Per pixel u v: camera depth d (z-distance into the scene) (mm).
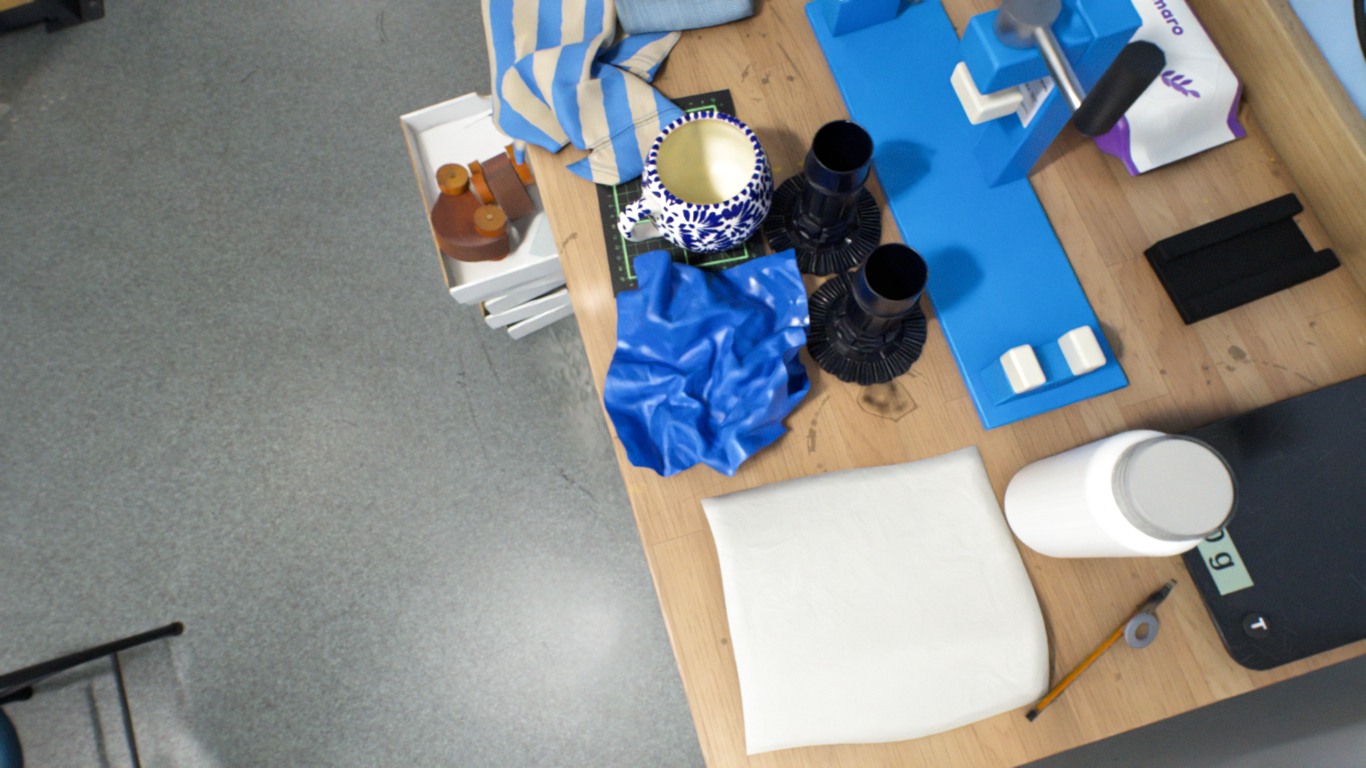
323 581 1459
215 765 1384
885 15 643
